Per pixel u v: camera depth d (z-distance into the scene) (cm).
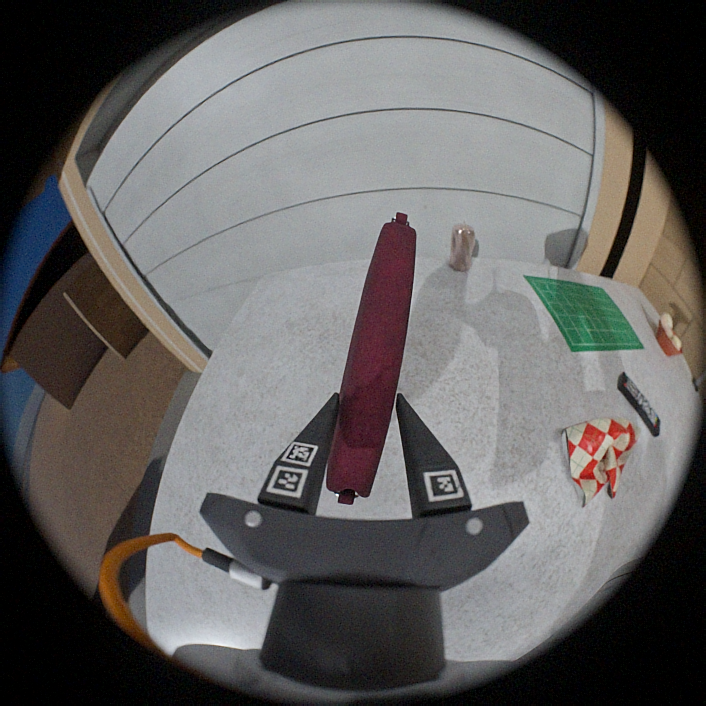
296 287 61.4
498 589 10.3
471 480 22.6
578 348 28.9
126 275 80.3
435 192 51.1
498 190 43.5
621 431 11.8
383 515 22.4
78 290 137.8
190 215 59.8
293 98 28.7
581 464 15.6
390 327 14.3
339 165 47.9
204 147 37.6
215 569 17.1
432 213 57.2
